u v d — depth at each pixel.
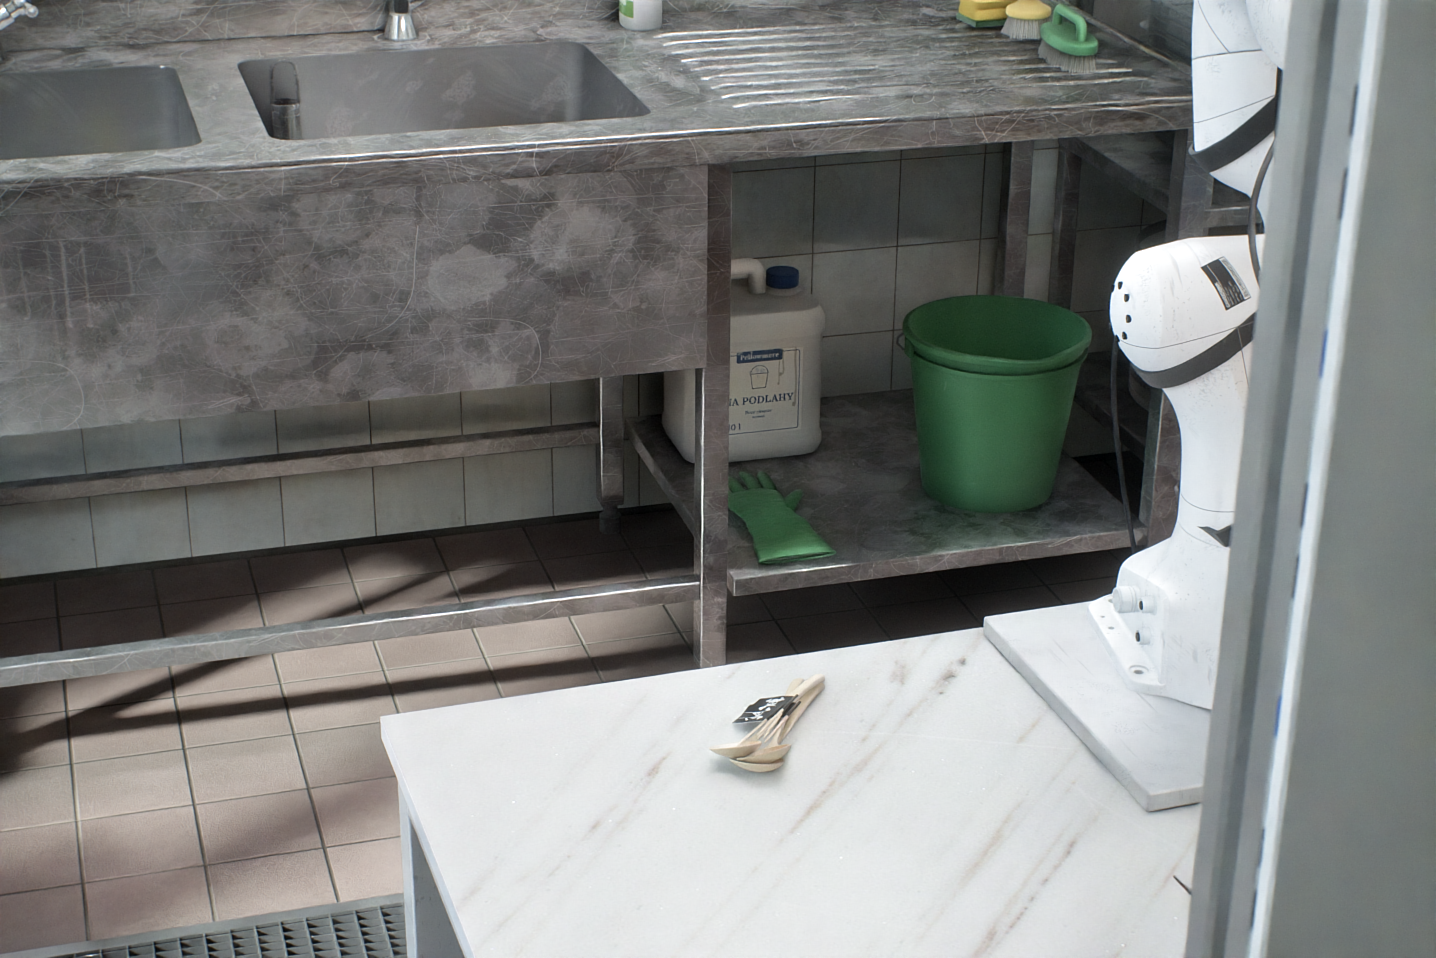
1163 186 3.697
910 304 4.086
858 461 3.806
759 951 1.670
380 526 3.967
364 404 3.870
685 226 3.147
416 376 3.123
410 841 1.963
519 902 1.722
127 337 2.989
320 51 3.480
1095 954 1.671
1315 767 0.553
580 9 3.679
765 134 3.114
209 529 3.881
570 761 1.904
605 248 3.127
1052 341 3.707
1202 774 1.862
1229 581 0.564
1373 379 0.512
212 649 3.224
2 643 3.633
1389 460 0.523
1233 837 0.587
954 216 4.042
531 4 3.653
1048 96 3.292
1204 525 1.917
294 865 3.084
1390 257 0.501
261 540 3.915
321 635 3.263
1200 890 0.598
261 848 3.120
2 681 3.155
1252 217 1.531
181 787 3.257
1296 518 0.532
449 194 3.035
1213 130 1.834
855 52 3.511
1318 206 0.507
